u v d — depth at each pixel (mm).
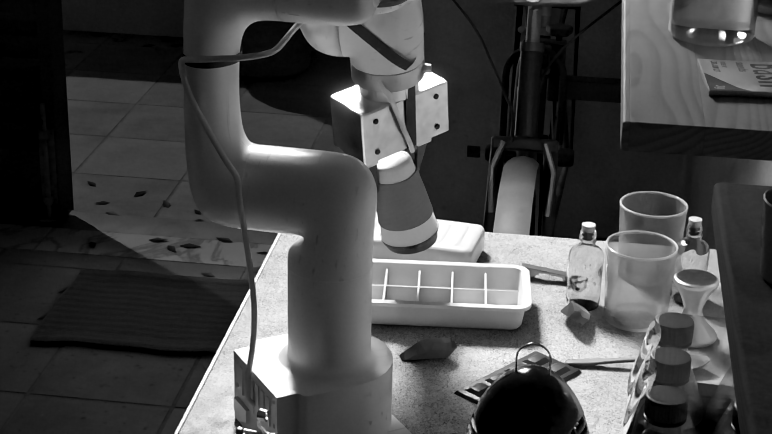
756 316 718
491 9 3683
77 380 3471
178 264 4048
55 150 4216
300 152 1435
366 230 1435
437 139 3830
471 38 3717
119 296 3852
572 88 2797
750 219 824
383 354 1521
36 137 4227
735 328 709
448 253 1863
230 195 1425
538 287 1848
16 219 4286
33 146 4252
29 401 3380
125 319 3737
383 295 1755
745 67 1093
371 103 1636
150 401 3392
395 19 1574
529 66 2497
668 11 1243
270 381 1467
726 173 2690
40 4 4059
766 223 741
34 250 4116
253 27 5372
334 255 1428
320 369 1475
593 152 3784
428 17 3713
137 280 3937
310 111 5185
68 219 4294
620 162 3785
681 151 997
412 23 1585
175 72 5545
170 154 4787
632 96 1042
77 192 4488
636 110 1016
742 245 792
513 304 1777
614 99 2794
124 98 5268
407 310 1732
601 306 1804
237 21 1383
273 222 1431
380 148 1651
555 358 1684
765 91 1043
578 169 3808
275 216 1425
